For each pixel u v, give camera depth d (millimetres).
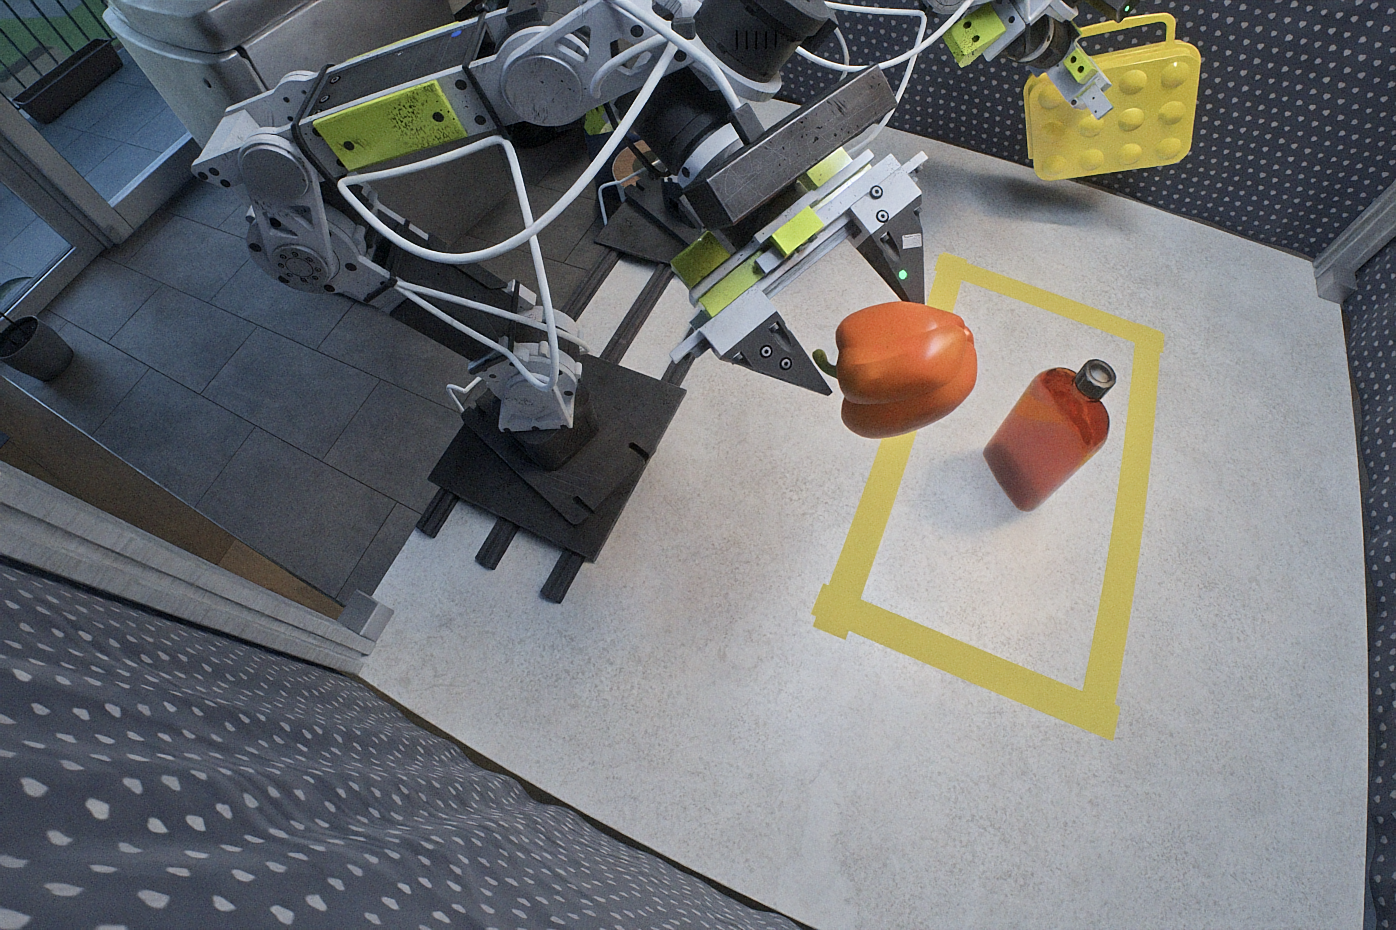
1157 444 709
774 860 535
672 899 418
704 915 412
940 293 836
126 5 1225
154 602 384
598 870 410
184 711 270
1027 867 514
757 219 363
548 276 1986
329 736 383
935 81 920
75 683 221
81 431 1826
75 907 115
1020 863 516
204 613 427
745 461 734
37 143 1871
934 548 669
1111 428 723
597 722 605
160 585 393
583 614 659
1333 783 516
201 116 1421
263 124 393
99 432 1819
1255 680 570
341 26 1368
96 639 287
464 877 272
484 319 523
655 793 570
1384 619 575
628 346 816
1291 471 678
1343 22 610
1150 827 518
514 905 271
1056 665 599
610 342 801
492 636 652
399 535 1590
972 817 539
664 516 707
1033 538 665
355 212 429
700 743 591
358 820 282
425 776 412
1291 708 553
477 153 1938
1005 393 756
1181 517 662
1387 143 678
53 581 325
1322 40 633
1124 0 537
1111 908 490
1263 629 594
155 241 2263
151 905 131
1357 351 735
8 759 149
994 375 769
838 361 382
